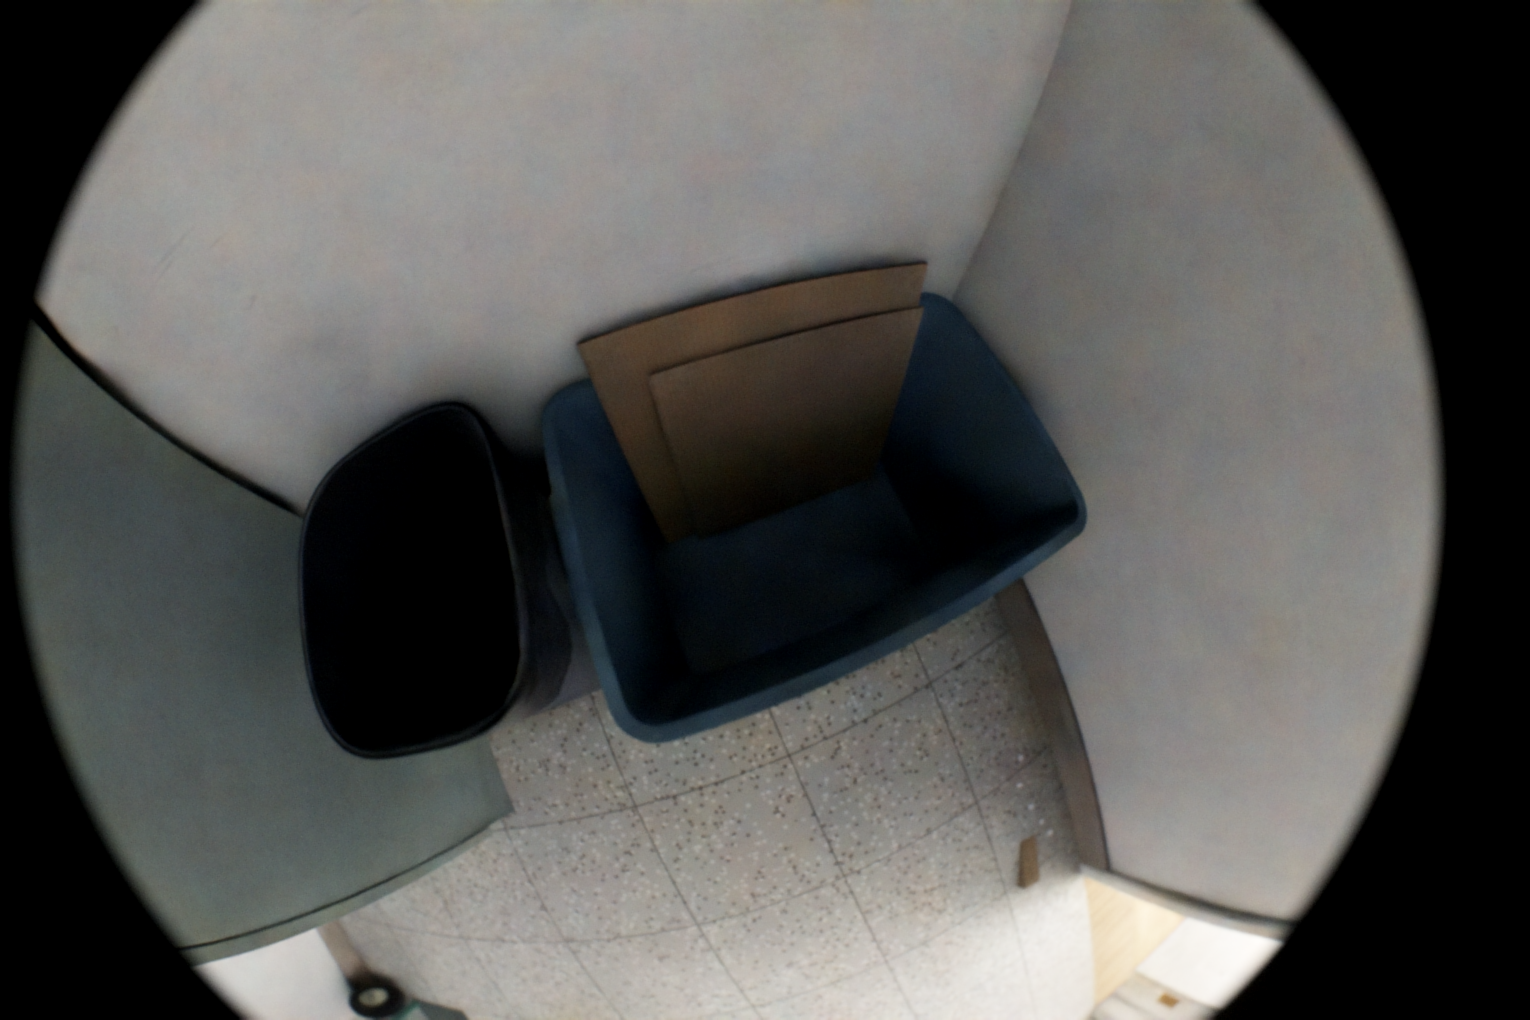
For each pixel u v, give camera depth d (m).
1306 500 0.109
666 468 0.601
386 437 0.336
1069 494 0.395
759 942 0.462
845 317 0.479
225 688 0.162
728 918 0.490
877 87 0.240
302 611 0.257
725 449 0.594
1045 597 0.588
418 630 0.443
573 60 0.165
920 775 0.598
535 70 0.160
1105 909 0.335
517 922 0.455
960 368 0.527
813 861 0.541
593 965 0.420
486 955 0.393
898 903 0.481
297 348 0.230
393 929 0.367
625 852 0.552
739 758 0.631
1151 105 0.121
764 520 0.799
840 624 0.676
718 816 0.586
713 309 0.413
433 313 0.298
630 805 0.593
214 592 0.191
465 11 0.096
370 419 0.354
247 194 0.096
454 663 0.488
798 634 0.713
